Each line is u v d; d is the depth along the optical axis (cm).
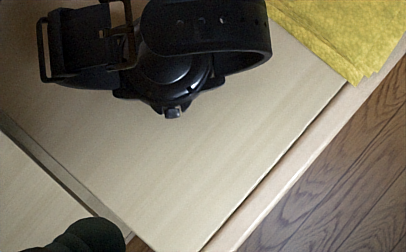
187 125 26.8
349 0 26.6
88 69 24.8
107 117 26.8
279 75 27.0
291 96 26.9
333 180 106.5
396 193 106.5
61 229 45.1
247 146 26.8
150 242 26.4
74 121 26.7
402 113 107.6
